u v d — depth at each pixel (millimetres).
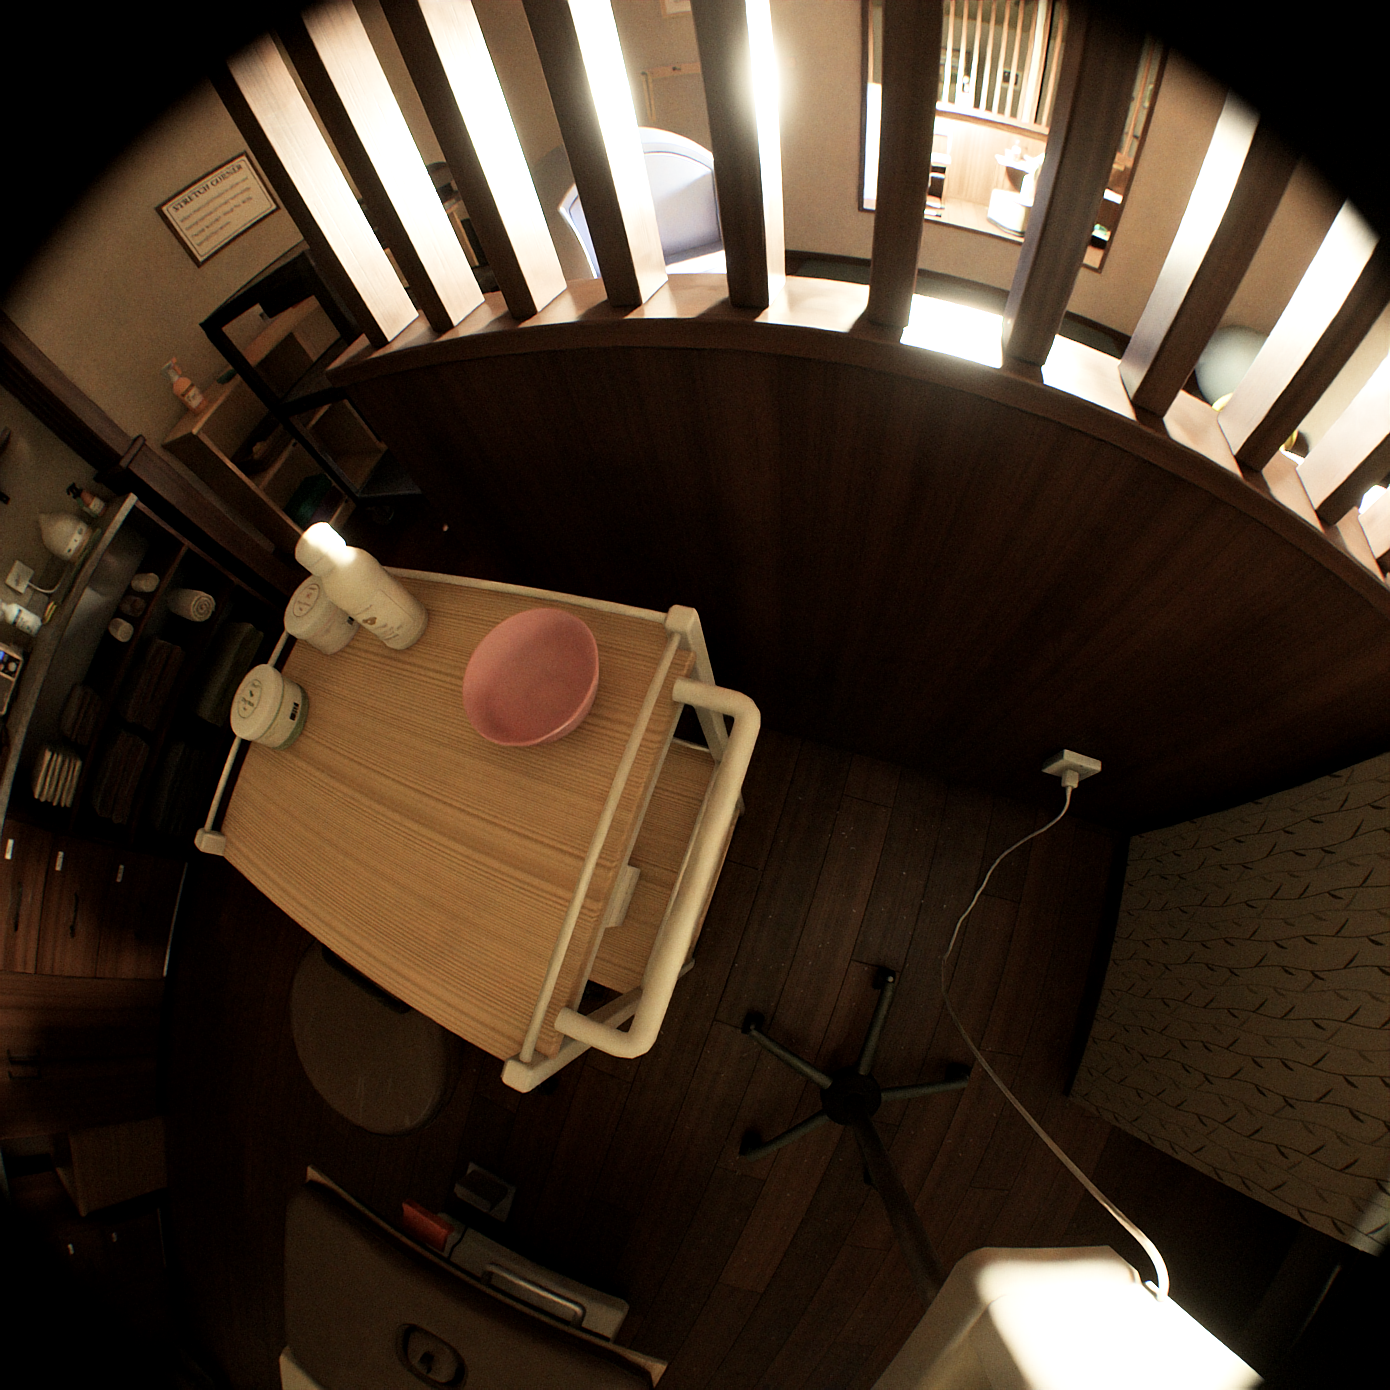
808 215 1713
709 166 473
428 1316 382
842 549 526
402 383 421
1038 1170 784
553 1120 965
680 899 309
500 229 249
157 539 999
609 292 305
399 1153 948
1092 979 916
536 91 1096
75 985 690
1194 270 126
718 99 140
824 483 442
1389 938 218
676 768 699
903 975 993
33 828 596
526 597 414
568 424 455
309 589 392
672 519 571
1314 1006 305
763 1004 1011
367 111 130
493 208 229
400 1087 535
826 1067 951
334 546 299
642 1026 286
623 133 183
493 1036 308
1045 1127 820
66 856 710
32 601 644
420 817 364
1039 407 266
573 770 361
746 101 139
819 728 1068
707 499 519
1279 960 402
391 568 419
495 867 346
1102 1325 104
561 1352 372
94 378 566
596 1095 979
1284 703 378
